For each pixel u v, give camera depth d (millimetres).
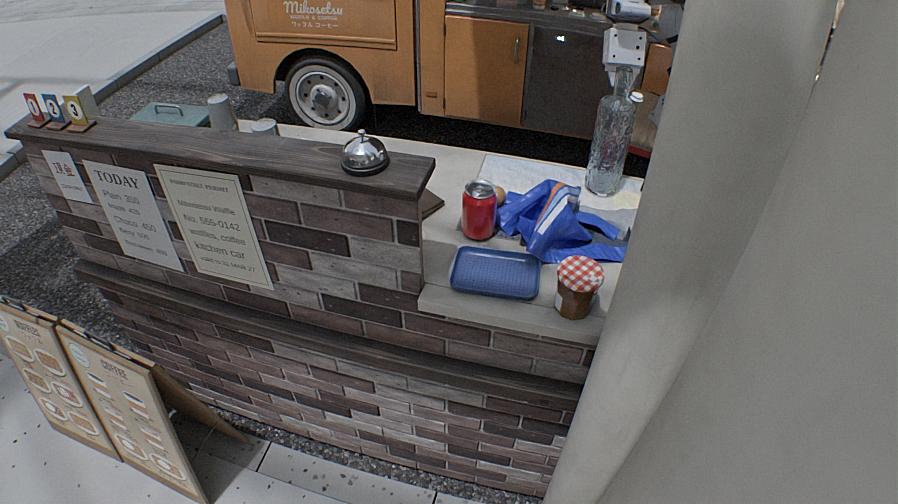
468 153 1355
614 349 777
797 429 199
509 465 1419
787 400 204
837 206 171
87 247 1265
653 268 663
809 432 192
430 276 1025
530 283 1010
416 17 2405
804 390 194
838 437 178
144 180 998
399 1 2424
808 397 192
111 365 1178
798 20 432
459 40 2423
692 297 649
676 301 660
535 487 1475
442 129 3213
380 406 1364
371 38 2587
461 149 1369
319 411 1483
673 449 316
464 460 1456
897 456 154
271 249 1033
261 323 1175
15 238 2399
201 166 890
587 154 3046
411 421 1369
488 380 1081
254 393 1534
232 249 1067
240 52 2824
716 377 269
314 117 3043
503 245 1095
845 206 167
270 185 913
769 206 243
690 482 289
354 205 894
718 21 476
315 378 1353
